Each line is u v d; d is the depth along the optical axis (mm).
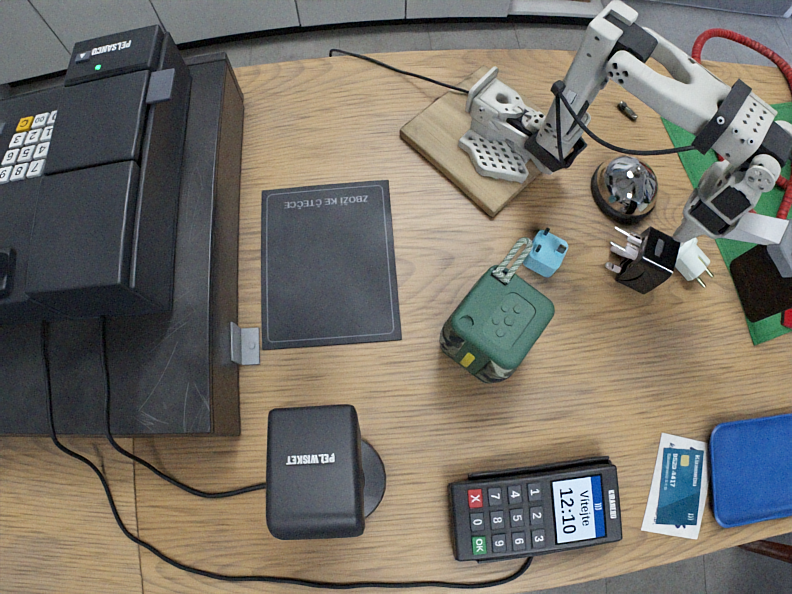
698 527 499
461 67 652
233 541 500
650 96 352
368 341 555
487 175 587
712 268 580
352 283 571
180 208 489
